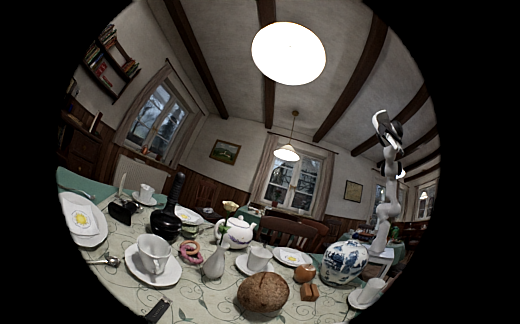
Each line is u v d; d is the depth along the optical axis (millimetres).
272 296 101
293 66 561
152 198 476
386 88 553
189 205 2263
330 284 158
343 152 2187
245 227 428
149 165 1626
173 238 273
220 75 1662
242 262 300
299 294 149
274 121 2462
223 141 2619
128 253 97
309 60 463
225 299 121
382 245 254
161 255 159
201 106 2572
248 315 78
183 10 457
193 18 633
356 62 618
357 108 1170
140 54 705
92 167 435
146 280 68
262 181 2180
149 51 806
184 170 2543
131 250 113
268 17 547
